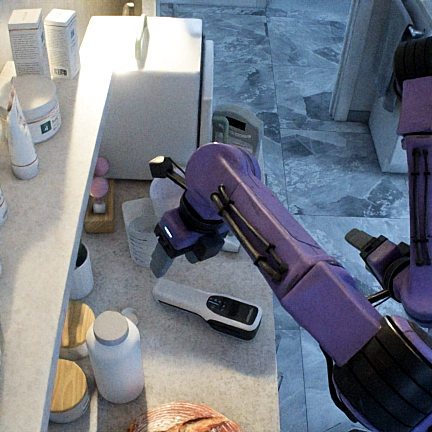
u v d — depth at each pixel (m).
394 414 0.472
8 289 0.693
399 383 0.469
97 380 1.038
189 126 1.339
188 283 1.279
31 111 0.824
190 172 0.731
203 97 1.285
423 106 0.798
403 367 0.469
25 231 0.755
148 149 1.390
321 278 0.540
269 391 1.116
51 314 0.674
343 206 2.715
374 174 2.874
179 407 1.001
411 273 0.799
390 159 2.758
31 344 0.645
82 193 0.806
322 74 3.434
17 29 0.848
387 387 0.472
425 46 0.806
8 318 0.666
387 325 0.497
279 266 0.582
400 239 2.597
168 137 1.363
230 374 1.138
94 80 0.984
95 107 0.935
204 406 1.027
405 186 2.829
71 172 0.833
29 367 0.625
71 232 0.759
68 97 0.950
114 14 2.273
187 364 1.148
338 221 2.651
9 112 0.717
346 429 1.732
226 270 1.308
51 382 0.630
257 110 3.161
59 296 0.691
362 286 2.413
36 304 0.682
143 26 1.290
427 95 0.799
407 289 0.804
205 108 1.301
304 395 2.073
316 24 3.842
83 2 1.661
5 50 1.011
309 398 2.066
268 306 1.250
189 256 0.915
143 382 1.093
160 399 1.094
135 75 1.237
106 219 1.329
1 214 0.748
